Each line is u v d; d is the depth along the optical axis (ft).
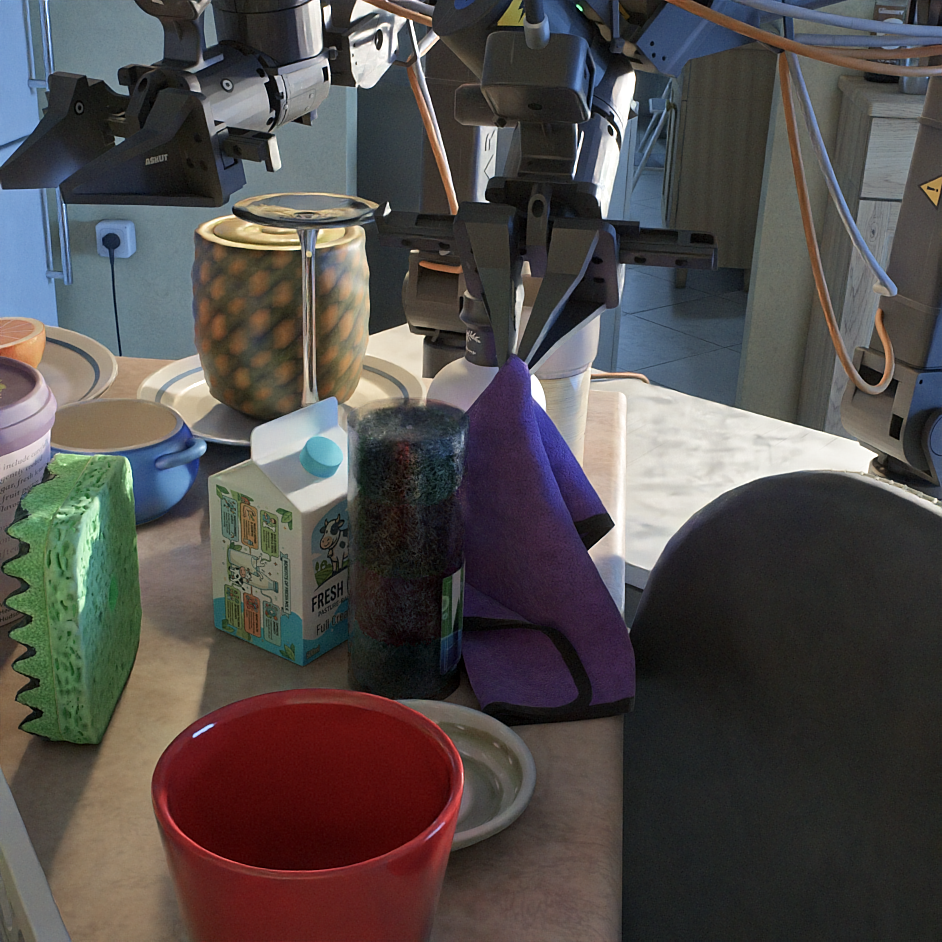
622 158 11.181
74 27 9.915
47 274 10.199
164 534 2.521
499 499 2.090
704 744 2.183
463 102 2.834
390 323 12.516
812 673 1.997
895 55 2.456
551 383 2.665
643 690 2.292
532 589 2.115
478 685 2.033
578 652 2.106
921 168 2.838
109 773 1.847
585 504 2.110
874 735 1.890
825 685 1.974
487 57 2.003
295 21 2.503
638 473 3.527
